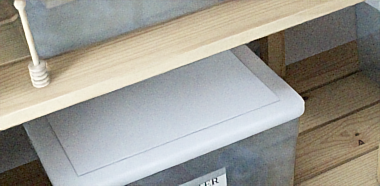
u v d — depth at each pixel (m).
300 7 0.929
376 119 1.362
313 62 1.530
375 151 1.290
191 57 0.875
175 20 0.929
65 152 1.048
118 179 1.001
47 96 0.818
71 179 1.003
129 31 0.917
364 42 1.574
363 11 1.589
